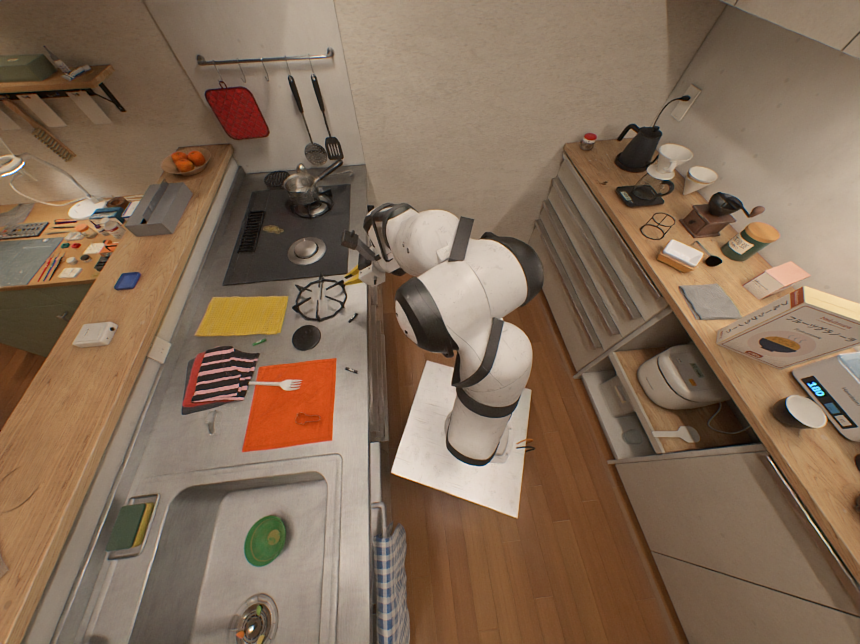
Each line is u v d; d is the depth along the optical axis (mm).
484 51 1146
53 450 651
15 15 940
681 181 1315
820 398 770
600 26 1119
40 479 621
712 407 1212
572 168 1456
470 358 380
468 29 1084
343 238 756
